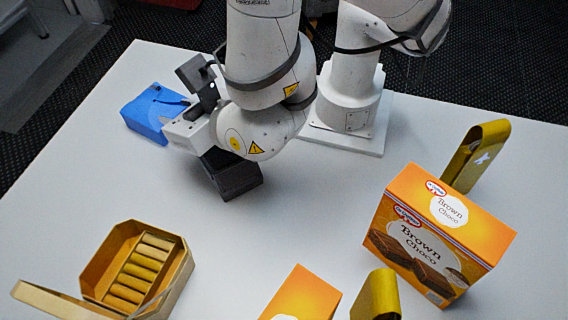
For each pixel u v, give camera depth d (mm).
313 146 766
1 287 594
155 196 693
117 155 746
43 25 2068
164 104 748
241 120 509
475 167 621
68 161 736
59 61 2004
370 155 751
